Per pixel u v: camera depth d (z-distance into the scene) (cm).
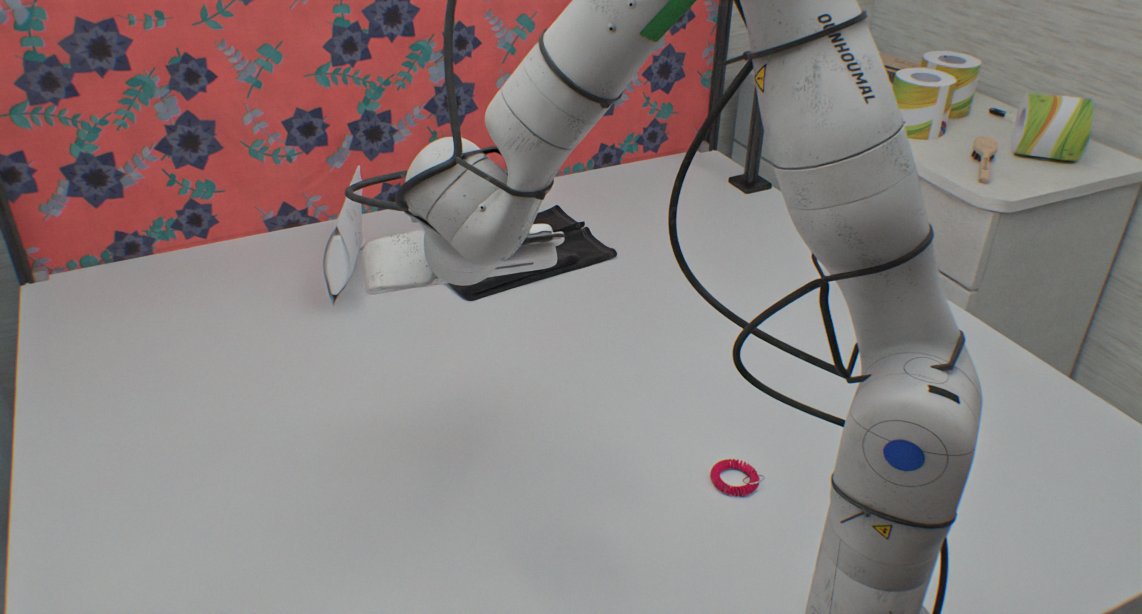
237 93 142.4
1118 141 159.8
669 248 152.8
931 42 193.6
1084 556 96.8
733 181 173.5
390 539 97.4
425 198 69.0
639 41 60.0
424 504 101.9
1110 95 159.4
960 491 67.1
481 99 161.5
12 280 156.9
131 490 103.1
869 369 71.6
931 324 69.0
